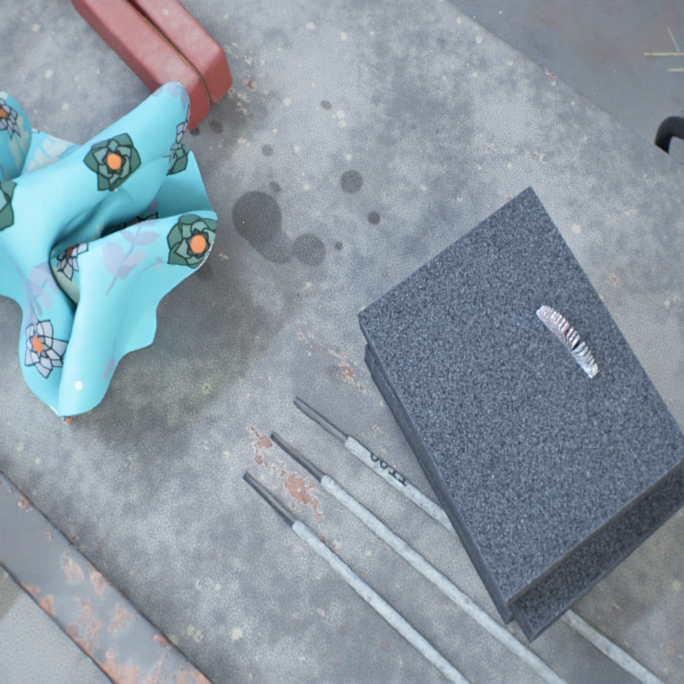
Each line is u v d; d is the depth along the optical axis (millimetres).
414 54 540
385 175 510
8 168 460
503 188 508
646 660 419
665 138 585
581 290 423
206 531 440
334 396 465
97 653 395
